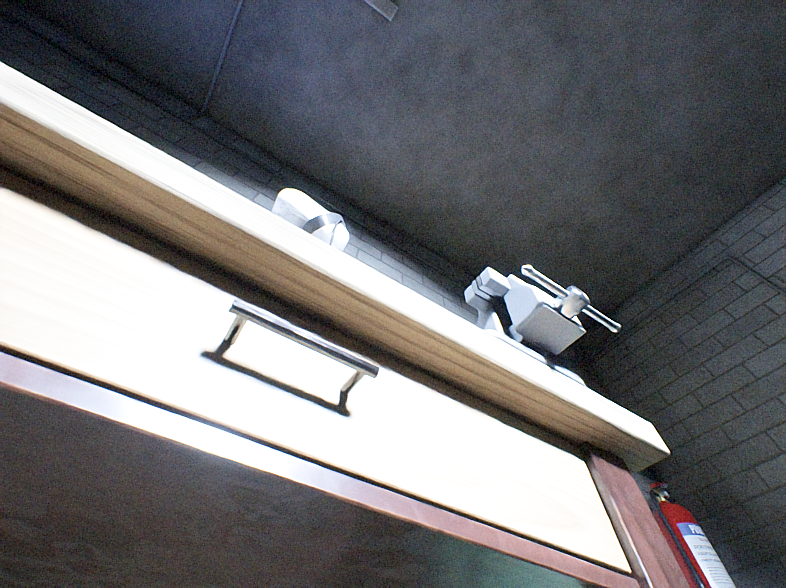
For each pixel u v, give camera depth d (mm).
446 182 2070
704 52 1702
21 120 249
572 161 1988
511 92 1812
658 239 2230
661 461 1852
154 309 250
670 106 1828
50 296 218
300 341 259
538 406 399
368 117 1892
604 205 2120
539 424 416
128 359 217
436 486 276
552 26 1661
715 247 2141
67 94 1387
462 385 383
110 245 267
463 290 2159
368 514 240
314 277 313
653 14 1629
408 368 358
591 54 1716
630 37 1677
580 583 295
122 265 261
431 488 273
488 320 492
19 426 195
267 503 235
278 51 1741
